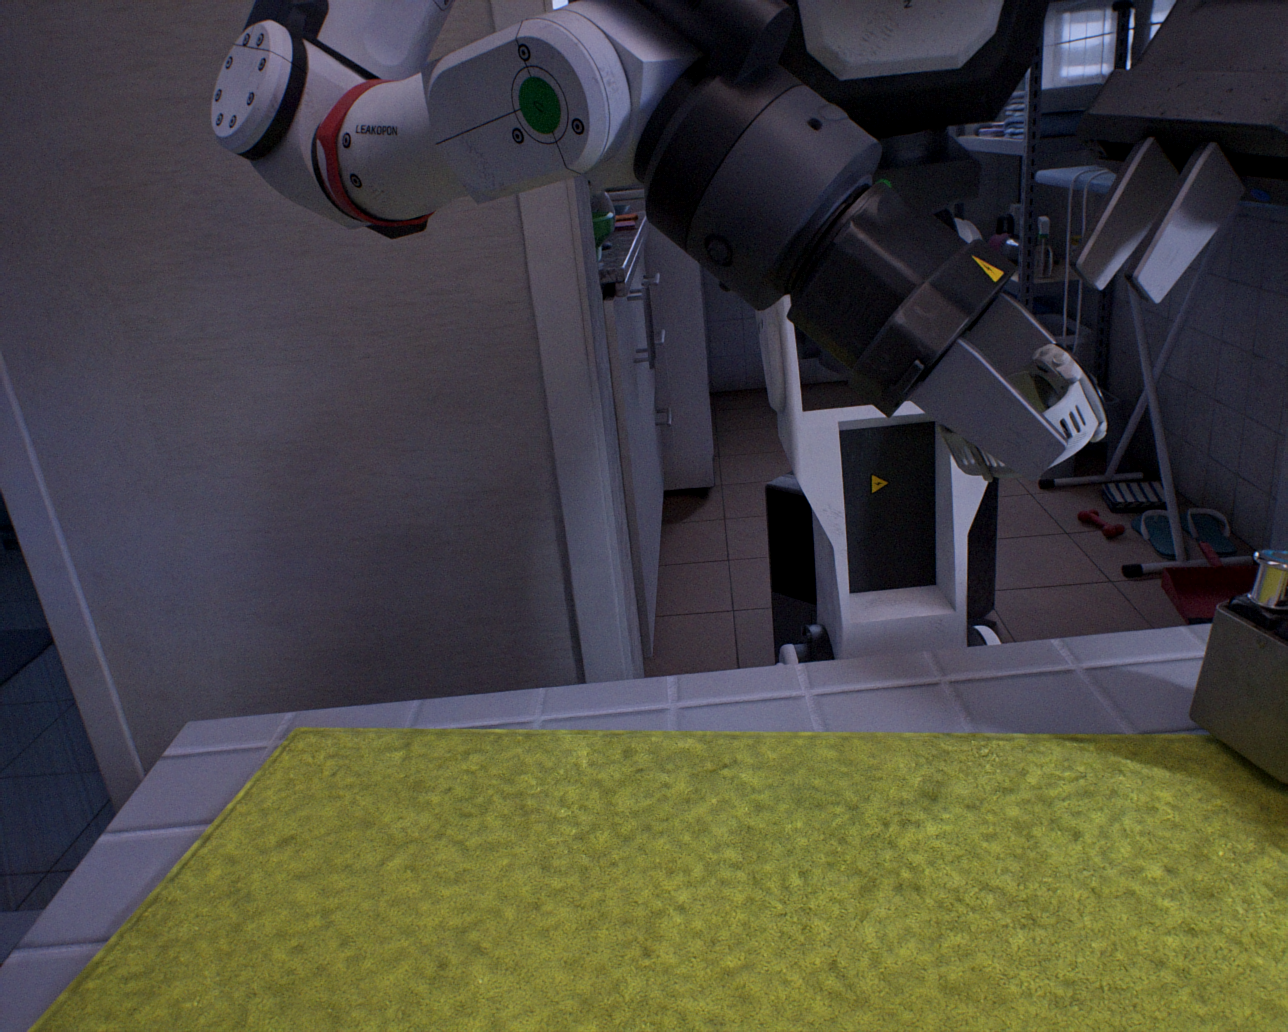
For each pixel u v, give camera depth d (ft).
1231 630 1.920
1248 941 1.537
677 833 1.897
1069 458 9.850
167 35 3.447
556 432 3.900
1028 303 10.539
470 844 1.924
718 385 14.396
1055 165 11.911
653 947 1.639
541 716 2.349
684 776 2.061
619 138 1.428
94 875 1.961
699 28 1.351
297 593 4.225
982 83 2.126
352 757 2.240
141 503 4.087
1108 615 7.353
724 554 9.038
